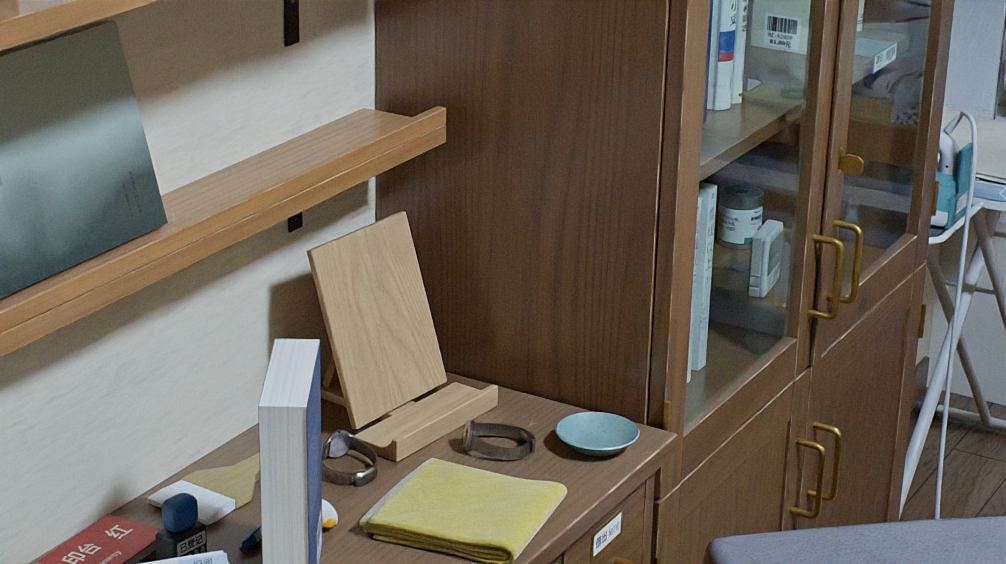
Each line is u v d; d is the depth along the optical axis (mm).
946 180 2903
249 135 1978
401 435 2017
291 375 1716
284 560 1713
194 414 1995
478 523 1858
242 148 1972
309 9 2022
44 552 1837
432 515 1871
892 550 2157
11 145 1641
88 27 1735
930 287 4157
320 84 2066
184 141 1890
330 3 2052
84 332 1821
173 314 1931
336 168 1932
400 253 2114
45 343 1777
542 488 1917
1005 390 4182
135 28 1794
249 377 2065
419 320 2131
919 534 2177
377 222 2091
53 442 1815
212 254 1787
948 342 3492
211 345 1996
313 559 1759
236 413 2058
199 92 1894
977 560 2157
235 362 2038
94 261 1714
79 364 1824
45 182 1671
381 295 2087
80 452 1852
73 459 1845
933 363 4246
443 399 2125
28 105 1659
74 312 1639
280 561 1713
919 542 2167
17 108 1648
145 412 1925
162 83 1844
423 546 1853
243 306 2029
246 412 2074
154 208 1781
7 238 1634
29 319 1596
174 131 1874
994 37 3268
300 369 1728
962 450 3996
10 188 1638
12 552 1798
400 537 1860
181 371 1961
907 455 3439
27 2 1366
